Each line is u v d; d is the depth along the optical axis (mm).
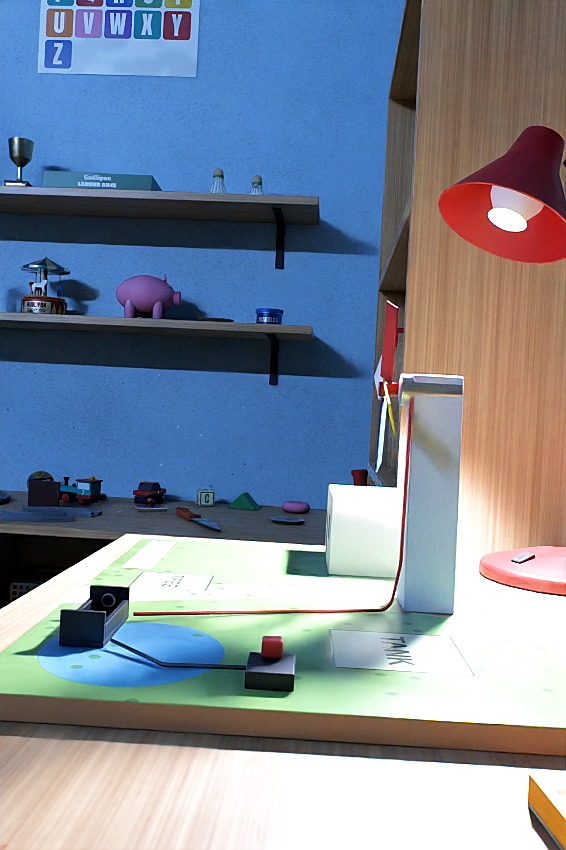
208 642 427
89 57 2132
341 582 593
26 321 1944
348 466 2109
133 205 1990
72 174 1937
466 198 693
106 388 2146
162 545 705
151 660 386
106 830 258
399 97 1488
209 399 2129
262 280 2115
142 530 1613
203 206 1964
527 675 399
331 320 2105
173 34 2117
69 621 407
